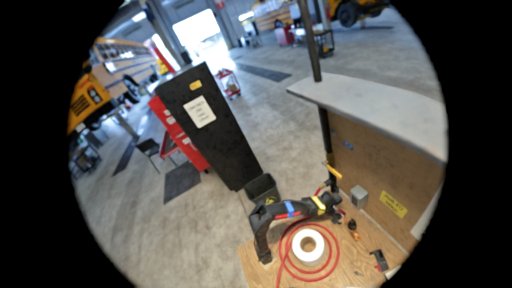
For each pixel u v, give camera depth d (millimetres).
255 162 2307
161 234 2315
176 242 2128
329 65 4920
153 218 2632
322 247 732
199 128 1786
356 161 651
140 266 1974
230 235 1964
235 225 2047
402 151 418
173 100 1561
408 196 464
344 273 690
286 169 2449
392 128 284
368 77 3596
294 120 3342
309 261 713
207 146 1918
